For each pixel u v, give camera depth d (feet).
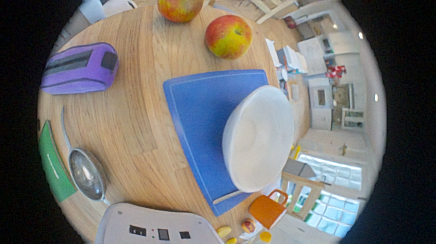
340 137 4.481
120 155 0.332
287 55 3.769
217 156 0.519
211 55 0.489
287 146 0.505
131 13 0.249
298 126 6.676
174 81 0.406
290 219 2.059
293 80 6.006
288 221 2.021
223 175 0.546
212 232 0.322
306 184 1.178
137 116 0.366
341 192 1.271
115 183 0.308
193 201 0.497
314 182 1.071
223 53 0.412
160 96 0.404
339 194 1.296
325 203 1.592
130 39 0.298
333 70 4.157
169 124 0.429
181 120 0.431
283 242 1.230
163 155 0.423
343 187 1.363
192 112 0.450
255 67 0.634
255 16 4.155
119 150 0.330
